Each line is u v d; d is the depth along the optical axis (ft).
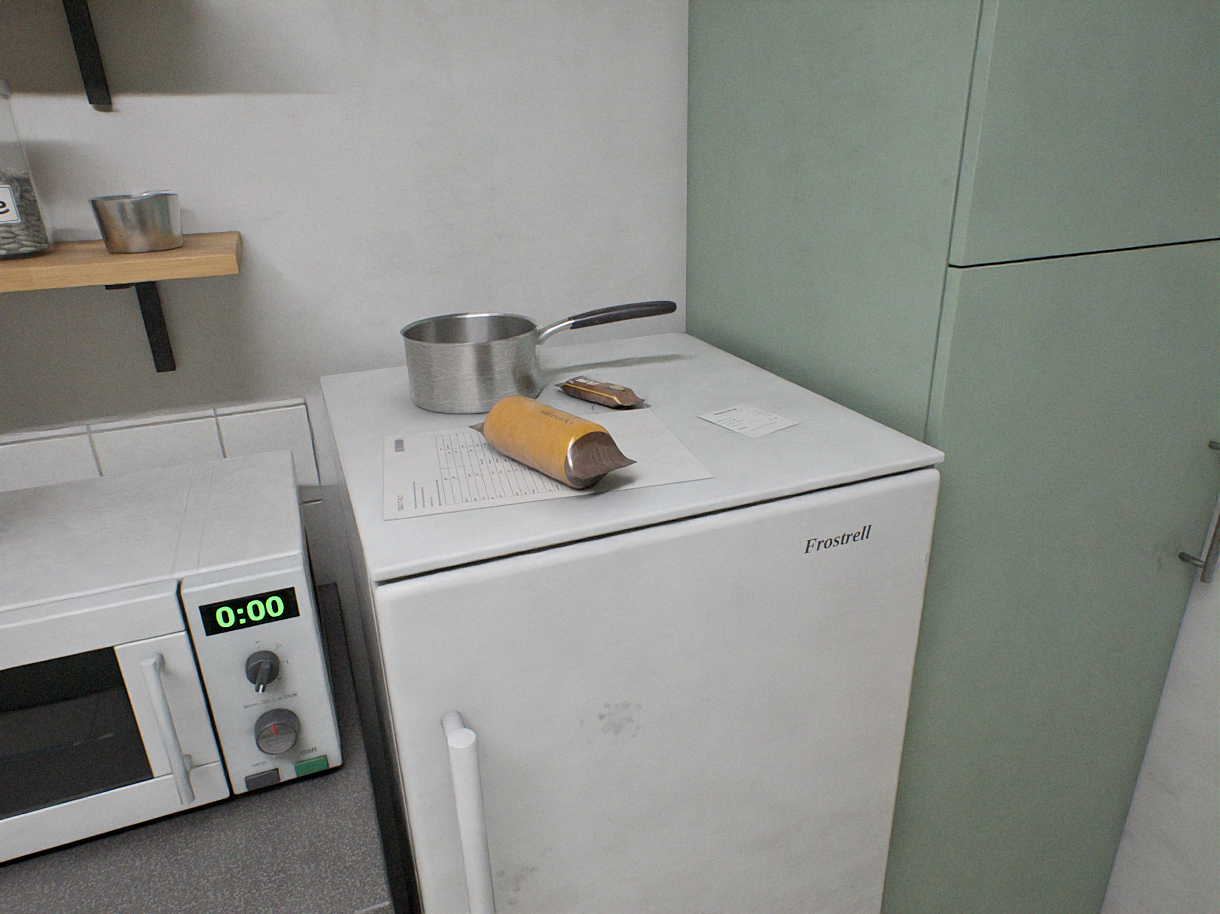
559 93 3.757
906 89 2.649
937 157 2.575
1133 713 3.920
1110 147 2.628
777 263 3.500
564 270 4.059
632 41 3.800
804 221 3.273
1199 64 2.649
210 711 2.661
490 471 2.555
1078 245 2.724
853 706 2.858
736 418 2.955
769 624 2.563
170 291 3.438
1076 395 2.979
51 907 2.431
